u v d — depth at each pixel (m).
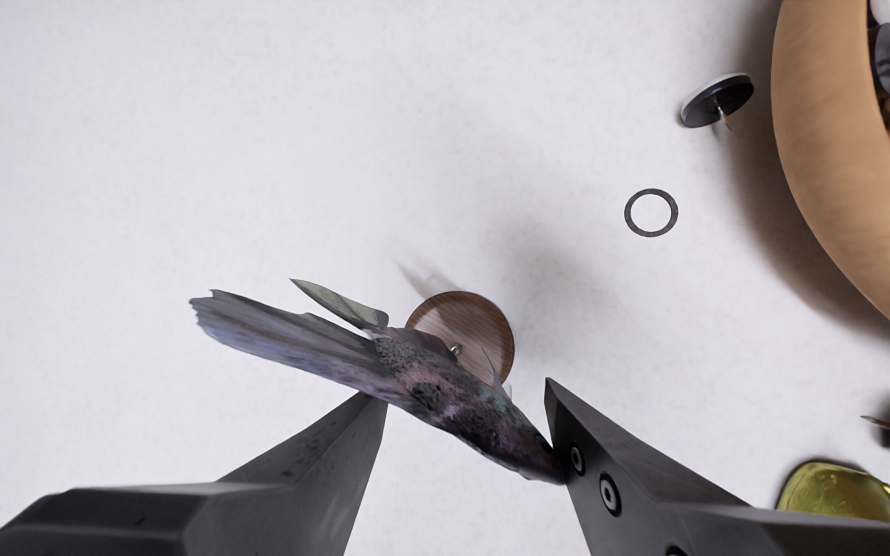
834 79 0.123
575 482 0.093
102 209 0.271
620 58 0.220
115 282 0.266
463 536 0.221
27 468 0.269
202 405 0.251
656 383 0.209
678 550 0.056
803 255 0.201
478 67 0.233
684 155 0.212
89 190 0.273
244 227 0.252
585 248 0.218
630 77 0.219
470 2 0.236
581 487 0.090
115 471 0.258
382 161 0.240
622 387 0.211
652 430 0.208
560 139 0.223
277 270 0.247
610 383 0.212
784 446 0.198
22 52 0.289
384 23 0.244
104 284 0.267
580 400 0.100
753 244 0.205
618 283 0.214
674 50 0.216
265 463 0.075
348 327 0.238
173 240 0.260
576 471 0.092
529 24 0.230
